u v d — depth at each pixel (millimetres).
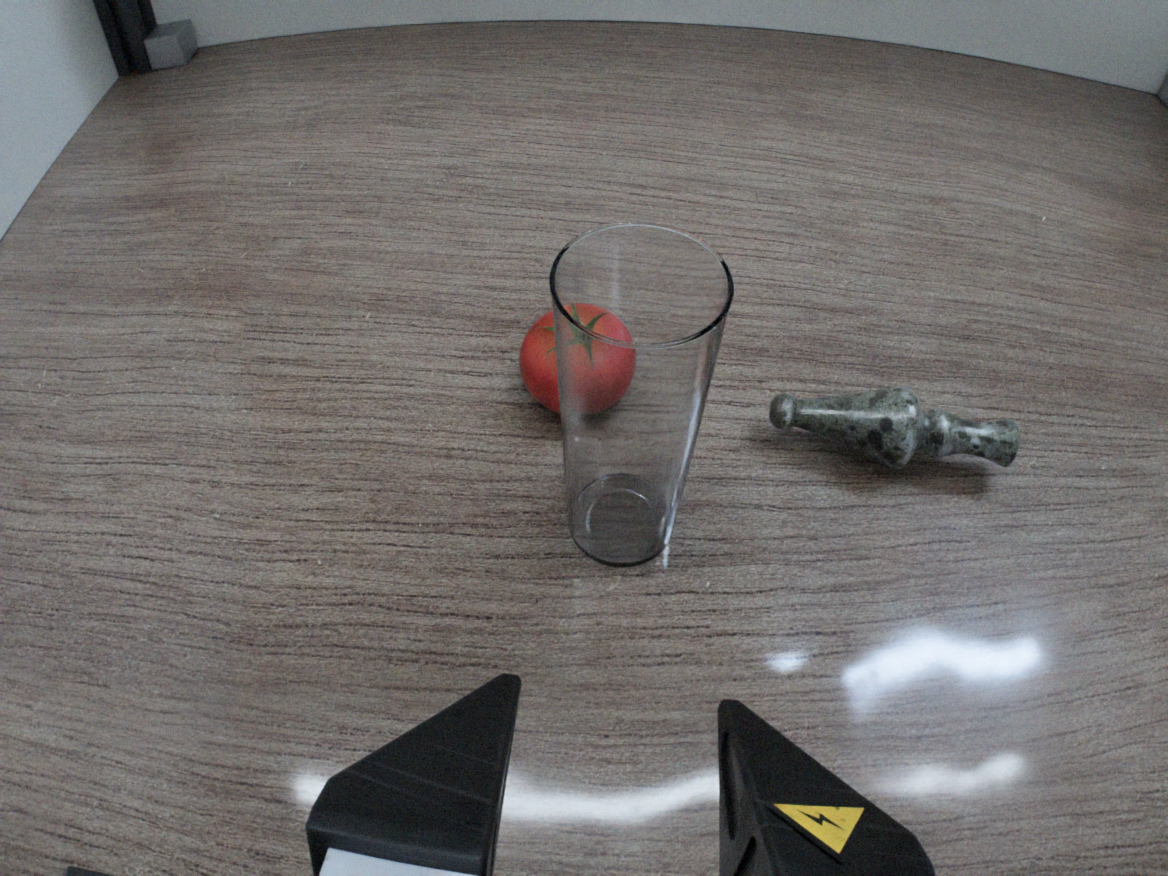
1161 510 392
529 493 397
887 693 337
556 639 352
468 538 381
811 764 137
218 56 677
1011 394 440
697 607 362
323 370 441
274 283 483
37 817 284
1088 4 636
